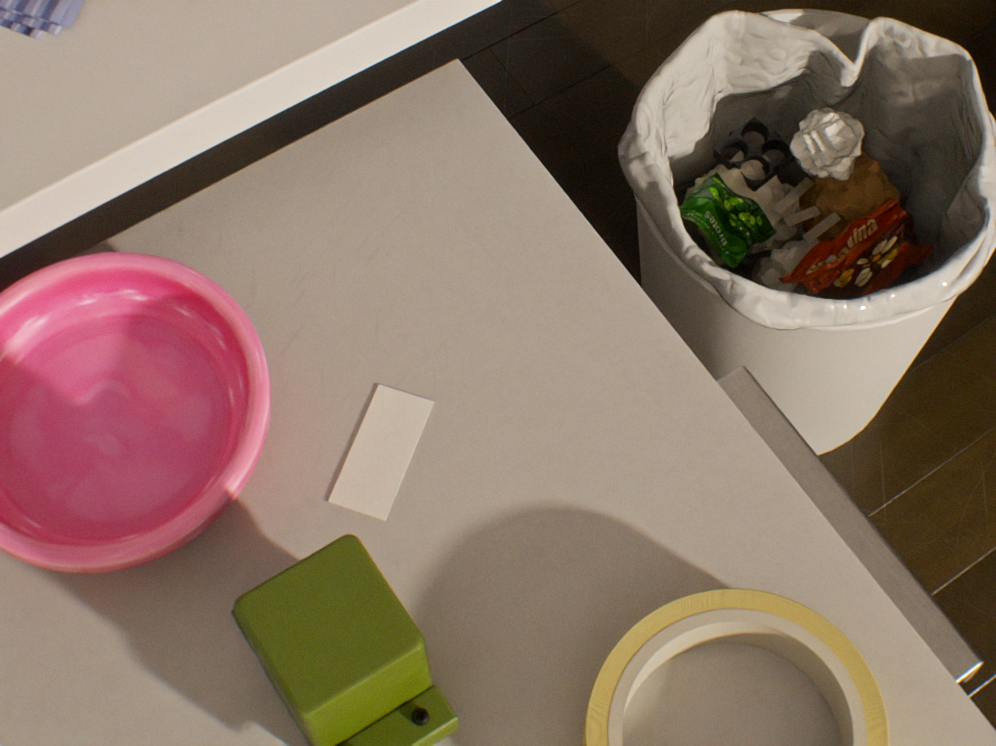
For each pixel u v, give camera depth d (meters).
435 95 0.674
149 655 0.540
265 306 0.616
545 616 0.555
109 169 0.584
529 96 1.519
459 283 0.626
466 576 0.561
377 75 1.525
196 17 0.616
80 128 0.585
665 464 0.588
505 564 0.564
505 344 0.612
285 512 0.571
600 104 1.517
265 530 0.567
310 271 0.626
